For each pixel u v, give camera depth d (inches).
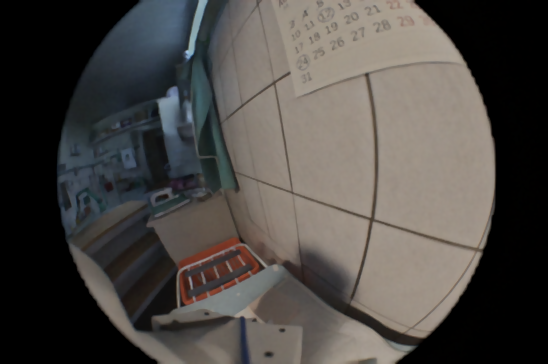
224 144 23.45
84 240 12.14
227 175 21.33
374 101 4.47
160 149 162.73
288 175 10.85
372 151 5.26
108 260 21.12
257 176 15.62
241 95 13.38
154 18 20.40
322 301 8.57
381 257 5.76
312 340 5.56
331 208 8.13
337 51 4.68
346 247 7.78
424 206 3.73
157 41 35.54
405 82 3.17
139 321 18.09
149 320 21.06
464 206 2.15
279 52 7.43
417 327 2.65
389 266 5.36
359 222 6.64
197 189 43.81
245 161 17.27
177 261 29.11
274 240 17.26
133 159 90.08
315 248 10.56
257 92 10.92
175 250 28.82
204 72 18.86
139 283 28.60
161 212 27.18
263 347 2.36
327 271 10.01
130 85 55.71
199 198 32.87
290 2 4.84
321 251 10.01
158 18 21.88
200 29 21.64
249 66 10.64
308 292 9.59
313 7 4.18
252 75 10.72
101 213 46.13
